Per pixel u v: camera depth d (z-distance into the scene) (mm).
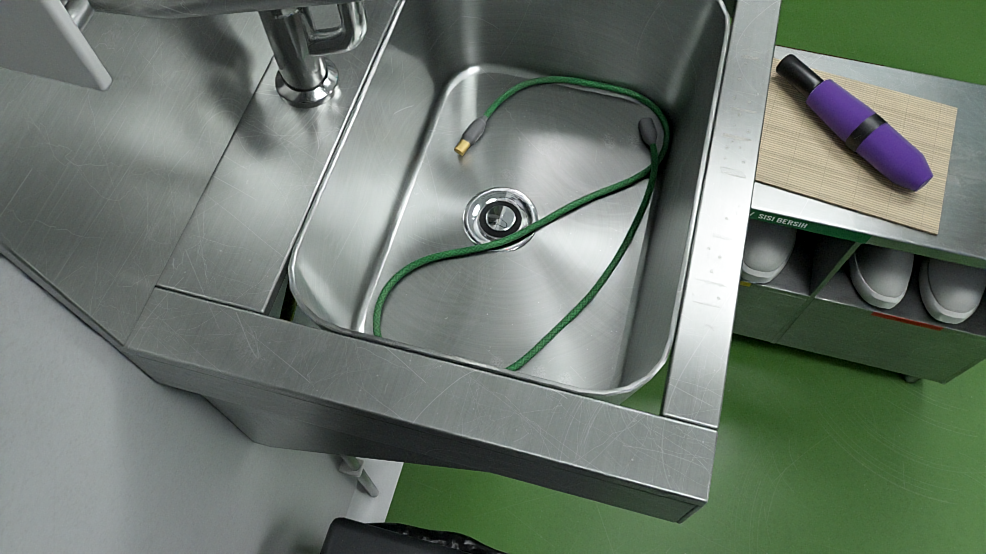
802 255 1211
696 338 496
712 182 547
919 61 1703
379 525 862
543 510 1286
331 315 588
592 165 717
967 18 1756
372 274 665
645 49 704
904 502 1290
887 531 1270
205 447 674
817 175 1033
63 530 499
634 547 1260
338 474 1130
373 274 666
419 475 1313
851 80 1103
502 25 724
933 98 1094
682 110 703
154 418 577
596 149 725
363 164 606
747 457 1324
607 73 739
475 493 1299
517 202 698
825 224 1007
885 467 1316
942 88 1101
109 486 539
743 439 1337
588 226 688
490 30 732
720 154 558
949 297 1123
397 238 684
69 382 468
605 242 681
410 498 1296
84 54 252
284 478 898
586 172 714
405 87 662
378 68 600
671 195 640
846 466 1317
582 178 711
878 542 1263
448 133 733
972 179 1034
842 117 1022
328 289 585
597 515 1283
